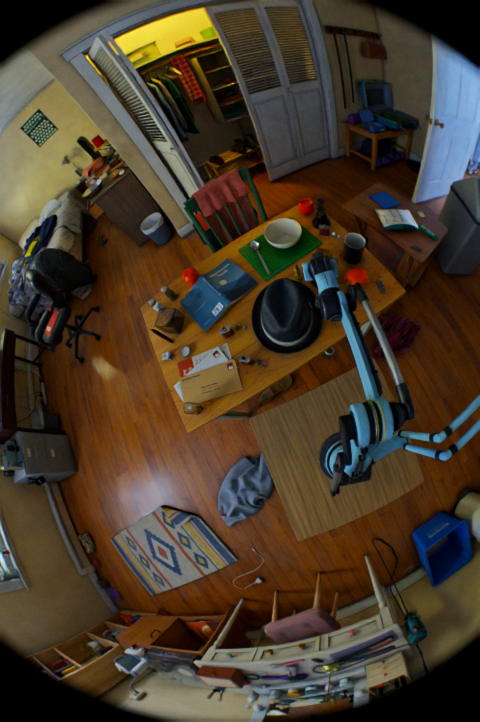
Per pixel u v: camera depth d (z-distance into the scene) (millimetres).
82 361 2135
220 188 976
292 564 1081
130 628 766
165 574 1265
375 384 320
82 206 2833
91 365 2070
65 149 2004
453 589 357
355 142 1739
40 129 1408
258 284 857
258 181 2086
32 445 1455
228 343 828
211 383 800
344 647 299
